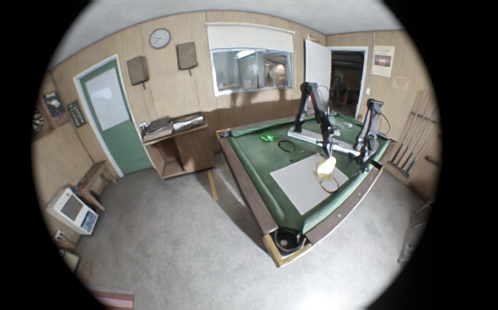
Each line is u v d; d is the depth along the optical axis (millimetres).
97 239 734
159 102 1535
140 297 408
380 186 1066
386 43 670
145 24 866
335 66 5863
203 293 558
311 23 1293
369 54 1024
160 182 1731
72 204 630
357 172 441
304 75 2040
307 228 348
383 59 839
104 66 937
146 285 519
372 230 677
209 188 1617
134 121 1500
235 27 1285
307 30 1519
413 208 552
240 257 854
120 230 945
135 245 839
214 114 1932
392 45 603
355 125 1122
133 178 1805
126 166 1841
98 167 1289
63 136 775
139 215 1191
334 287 428
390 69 802
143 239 926
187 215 1265
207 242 994
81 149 1138
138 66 1028
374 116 413
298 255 273
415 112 624
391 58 711
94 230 817
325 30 1410
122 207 1251
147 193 1528
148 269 657
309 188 548
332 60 5116
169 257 813
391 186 977
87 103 1030
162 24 962
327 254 696
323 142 591
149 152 1456
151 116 1583
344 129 1045
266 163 750
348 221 889
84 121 1060
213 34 1267
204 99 1760
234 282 651
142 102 1426
